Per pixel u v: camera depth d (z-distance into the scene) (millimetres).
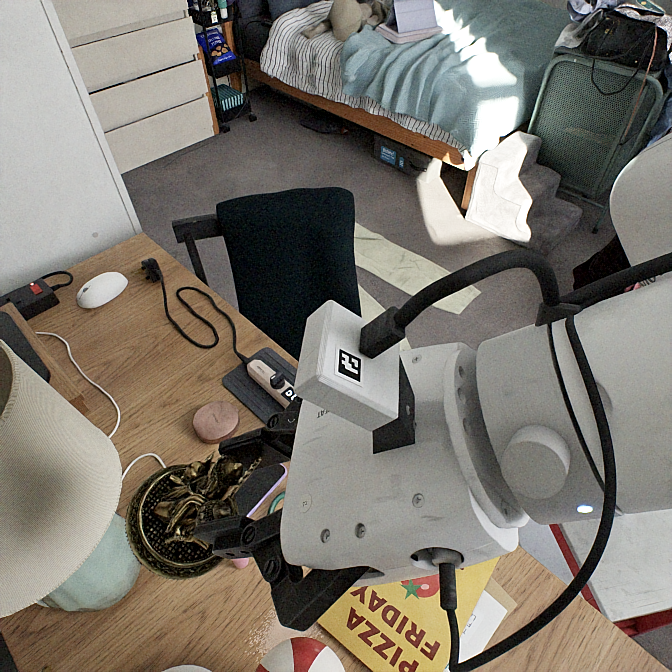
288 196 1061
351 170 2705
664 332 140
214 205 2489
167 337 888
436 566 191
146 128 2656
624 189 205
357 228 2328
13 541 352
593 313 162
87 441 425
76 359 856
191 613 587
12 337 762
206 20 2584
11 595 379
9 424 329
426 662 546
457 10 2828
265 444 277
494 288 2047
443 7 2911
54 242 1064
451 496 170
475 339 1857
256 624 578
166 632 574
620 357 144
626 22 1806
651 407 137
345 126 2967
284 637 568
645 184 194
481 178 2164
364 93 2429
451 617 167
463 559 183
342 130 2947
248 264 1120
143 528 310
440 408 191
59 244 1075
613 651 556
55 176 992
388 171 2693
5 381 448
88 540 417
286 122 3114
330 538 194
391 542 179
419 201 2491
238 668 549
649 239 199
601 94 1937
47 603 530
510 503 183
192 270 2148
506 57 2327
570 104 2087
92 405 790
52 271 1097
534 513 165
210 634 572
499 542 174
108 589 545
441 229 2328
